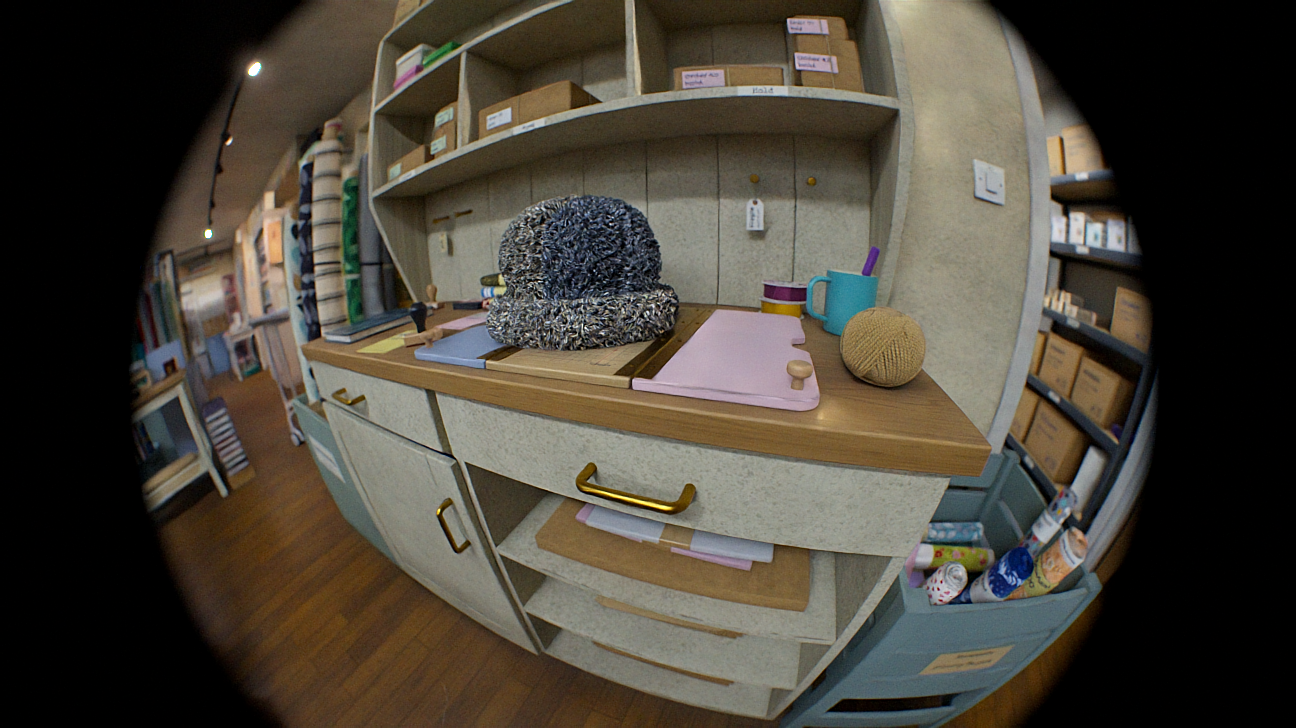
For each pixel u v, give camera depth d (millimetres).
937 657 286
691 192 610
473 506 506
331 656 559
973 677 274
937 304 574
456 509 501
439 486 495
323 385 602
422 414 434
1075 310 796
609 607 618
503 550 532
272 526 959
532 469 379
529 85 614
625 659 688
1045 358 1063
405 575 941
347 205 783
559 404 311
